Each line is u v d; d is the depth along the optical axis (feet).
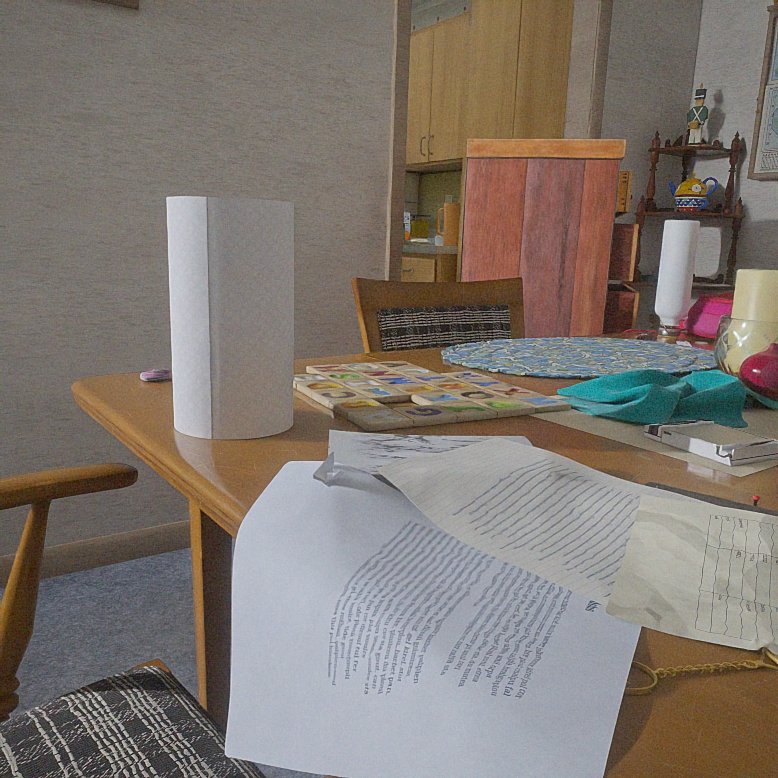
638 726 0.982
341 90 7.051
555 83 9.910
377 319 4.845
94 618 5.716
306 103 6.873
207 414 2.256
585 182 5.874
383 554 1.463
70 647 5.310
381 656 1.191
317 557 1.453
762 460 2.223
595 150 5.804
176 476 2.053
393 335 4.878
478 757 0.966
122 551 6.681
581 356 4.125
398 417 2.532
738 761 0.921
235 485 1.864
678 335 5.290
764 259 9.414
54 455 6.211
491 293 5.483
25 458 6.084
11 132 5.558
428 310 5.126
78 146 5.840
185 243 2.165
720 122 9.743
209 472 1.958
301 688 1.311
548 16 9.905
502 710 1.012
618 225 5.950
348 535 1.521
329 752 1.180
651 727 0.981
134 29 5.902
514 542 1.551
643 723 0.988
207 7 6.190
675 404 2.676
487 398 2.871
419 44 13.292
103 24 5.767
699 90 9.492
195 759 2.162
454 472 1.733
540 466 1.793
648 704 1.030
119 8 5.809
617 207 5.924
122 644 5.372
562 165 5.889
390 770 1.056
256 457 2.103
